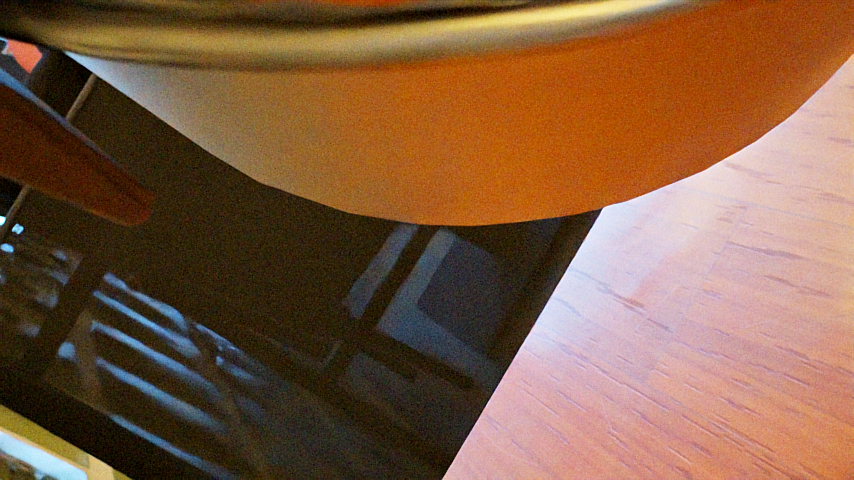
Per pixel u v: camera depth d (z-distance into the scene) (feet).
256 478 2.408
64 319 2.386
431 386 2.449
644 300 0.884
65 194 0.286
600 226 1.001
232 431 2.409
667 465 0.760
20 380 2.377
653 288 0.882
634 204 0.971
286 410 2.420
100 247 2.395
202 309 2.413
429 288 2.455
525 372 0.981
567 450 0.868
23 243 2.381
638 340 0.863
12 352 2.378
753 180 0.844
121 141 2.399
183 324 2.409
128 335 2.398
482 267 2.463
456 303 2.459
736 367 0.752
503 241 2.467
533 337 1.001
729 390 0.746
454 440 2.448
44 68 3.975
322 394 2.429
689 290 0.841
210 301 2.415
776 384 0.712
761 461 0.689
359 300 2.442
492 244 2.465
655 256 0.903
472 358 2.458
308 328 2.431
